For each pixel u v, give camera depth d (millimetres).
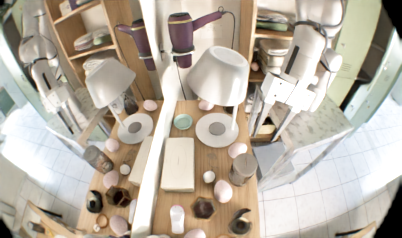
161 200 461
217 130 635
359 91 671
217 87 383
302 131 554
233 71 360
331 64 422
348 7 378
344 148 1232
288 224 880
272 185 1040
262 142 1504
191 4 902
